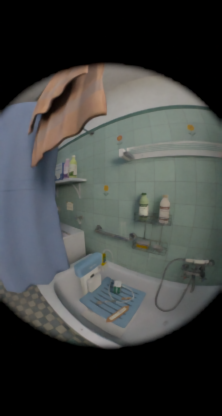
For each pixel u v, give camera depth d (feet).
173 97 1.454
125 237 2.619
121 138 2.612
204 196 1.614
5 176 1.065
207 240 1.592
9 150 1.024
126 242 2.891
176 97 1.401
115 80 2.000
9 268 1.061
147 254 2.529
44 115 0.701
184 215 1.927
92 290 2.026
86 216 3.785
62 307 1.442
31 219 1.477
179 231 2.013
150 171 2.293
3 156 0.971
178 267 2.016
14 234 1.298
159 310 1.957
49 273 1.720
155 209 2.327
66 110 0.485
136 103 2.138
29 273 1.437
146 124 2.125
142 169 2.404
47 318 1.834
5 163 1.022
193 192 1.762
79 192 3.874
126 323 1.148
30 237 1.466
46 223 1.830
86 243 3.981
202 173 1.579
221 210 1.369
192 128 1.471
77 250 3.441
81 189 3.802
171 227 2.125
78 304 2.487
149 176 2.325
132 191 2.635
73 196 4.147
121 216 2.908
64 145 4.331
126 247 2.905
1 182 1.015
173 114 1.641
